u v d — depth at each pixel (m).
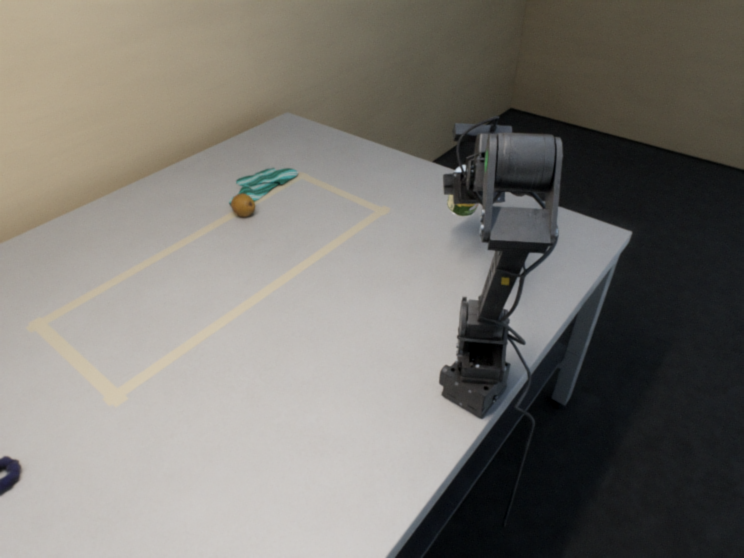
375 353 1.138
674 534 1.568
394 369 1.104
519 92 3.731
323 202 1.587
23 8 1.338
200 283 1.318
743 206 2.858
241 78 1.930
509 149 0.629
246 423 1.011
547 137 0.635
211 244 1.438
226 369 1.111
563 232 1.456
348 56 2.319
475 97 3.361
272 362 1.123
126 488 0.916
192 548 0.839
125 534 0.856
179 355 1.141
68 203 1.618
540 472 1.721
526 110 3.767
